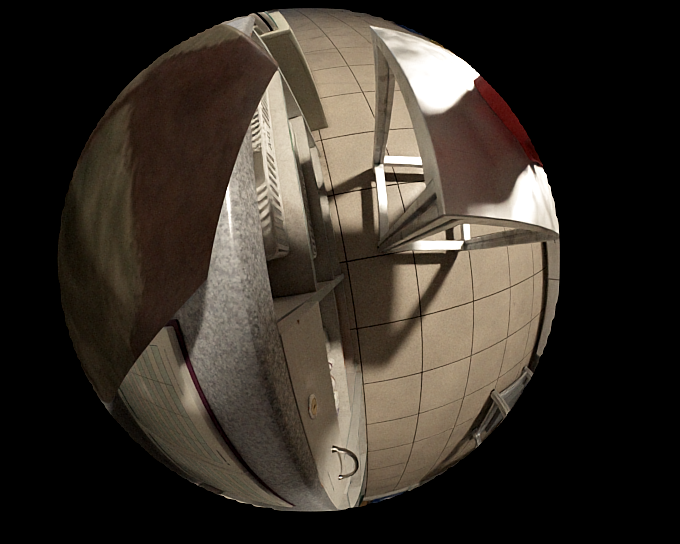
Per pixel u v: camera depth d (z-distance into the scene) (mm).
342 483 227
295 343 180
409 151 951
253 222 142
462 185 165
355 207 1009
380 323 981
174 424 123
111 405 139
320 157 1044
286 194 417
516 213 148
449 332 905
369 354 989
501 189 152
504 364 788
